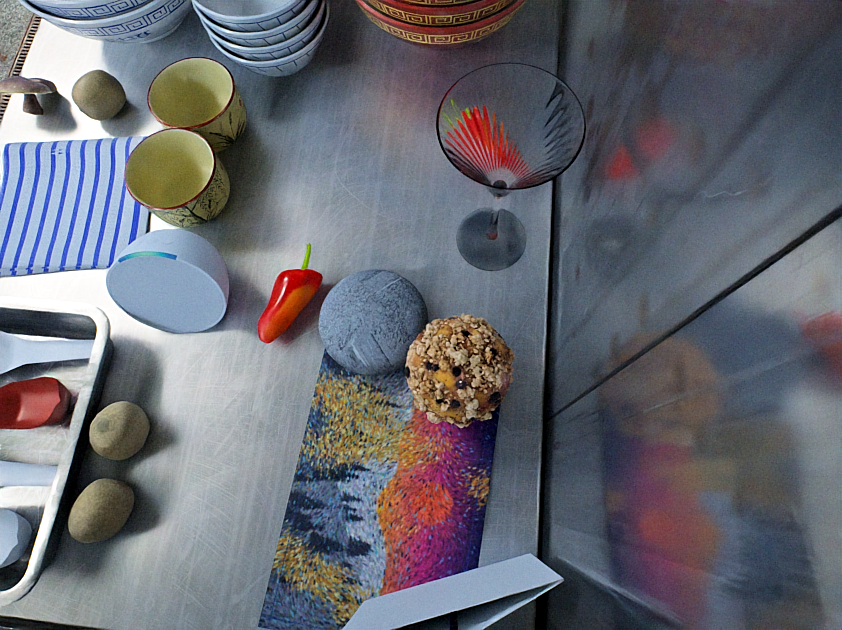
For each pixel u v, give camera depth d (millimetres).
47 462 493
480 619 340
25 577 424
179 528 474
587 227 398
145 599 458
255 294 537
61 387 481
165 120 564
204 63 557
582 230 415
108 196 572
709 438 180
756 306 158
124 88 618
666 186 241
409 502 472
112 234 558
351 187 570
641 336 257
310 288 507
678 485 201
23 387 501
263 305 534
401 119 594
